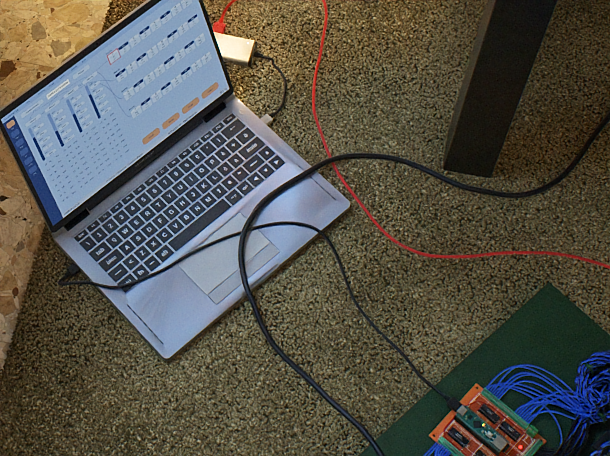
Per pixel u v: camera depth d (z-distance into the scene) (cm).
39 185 170.3
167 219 175.4
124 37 168.9
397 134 180.4
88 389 165.6
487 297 167.4
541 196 173.9
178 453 160.8
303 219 173.6
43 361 168.2
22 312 171.9
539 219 172.1
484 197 174.4
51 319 171.0
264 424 161.6
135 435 162.3
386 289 169.0
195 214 175.3
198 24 175.0
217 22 191.0
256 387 164.1
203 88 179.8
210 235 173.6
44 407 165.1
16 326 171.1
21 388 166.6
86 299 172.0
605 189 173.5
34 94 164.4
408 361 162.9
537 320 163.6
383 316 167.4
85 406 164.7
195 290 169.8
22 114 164.5
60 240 175.0
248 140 180.3
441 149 178.4
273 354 166.1
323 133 181.4
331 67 186.7
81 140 171.4
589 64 183.4
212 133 181.3
